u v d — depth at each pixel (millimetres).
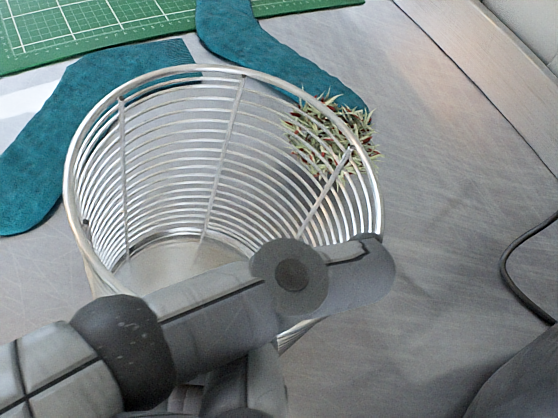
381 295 103
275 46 480
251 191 383
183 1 491
